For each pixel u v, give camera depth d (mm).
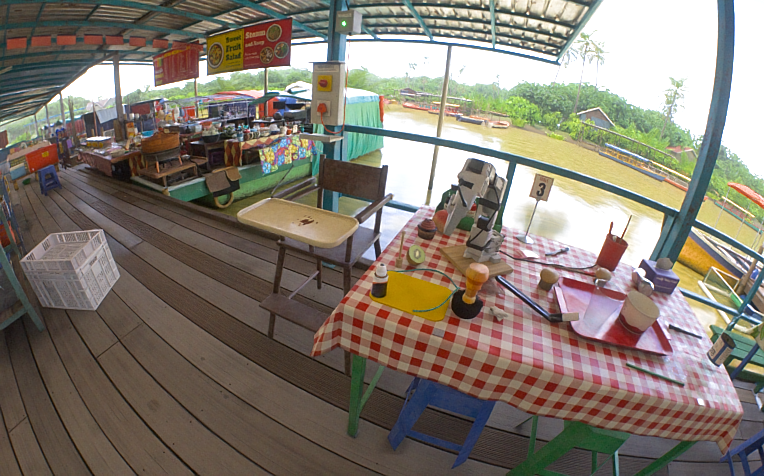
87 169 4468
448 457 947
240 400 1103
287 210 1037
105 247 1543
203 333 1401
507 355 525
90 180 3740
